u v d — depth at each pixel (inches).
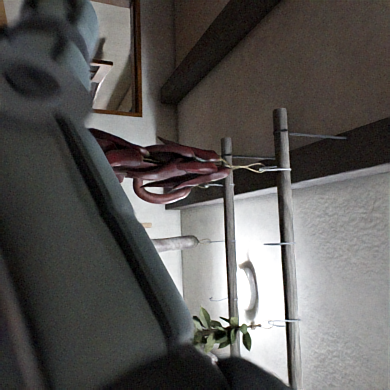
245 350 68.81
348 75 45.48
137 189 42.20
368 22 42.67
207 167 29.99
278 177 35.45
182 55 101.39
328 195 48.65
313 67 51.47
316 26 50.92
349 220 45.26
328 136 38.39
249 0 58.44
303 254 53.35
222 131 78.12
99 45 142.18
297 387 33.29
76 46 2.04
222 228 77.98
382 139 35.56
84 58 2.11
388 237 40.09
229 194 45.98
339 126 46.86
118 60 155.18
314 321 51.12
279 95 58.98
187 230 97.38
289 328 33.90
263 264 63.19
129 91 184.83
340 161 40.65
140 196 42.48
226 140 46.62
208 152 32.09
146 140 101.07
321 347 49.80
